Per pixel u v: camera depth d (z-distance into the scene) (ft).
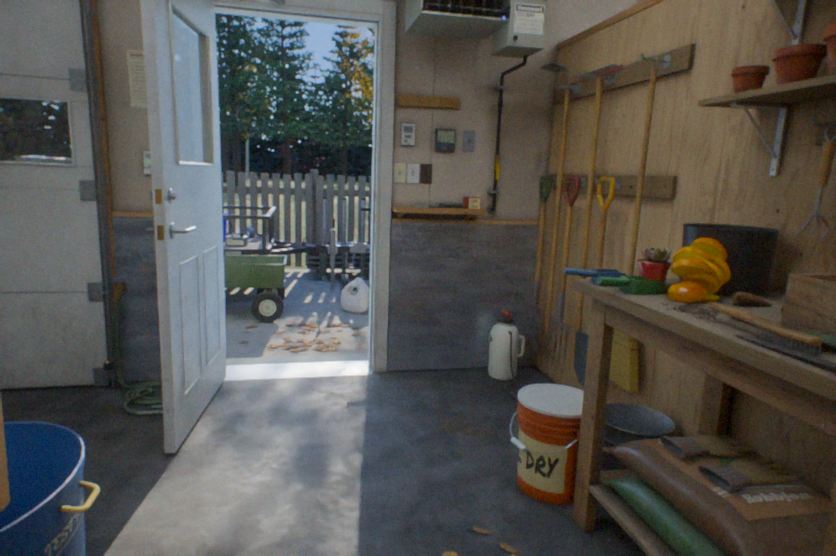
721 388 6.419
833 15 5.357
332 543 6.056
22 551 4.112
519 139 11.040
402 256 10.907
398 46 10.255
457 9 9.079
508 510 6.762
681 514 5.238
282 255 16.049
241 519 6.420
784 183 5.838
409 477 7.401
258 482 7.173
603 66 9.232
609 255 9.030
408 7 9.438
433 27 9.318
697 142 7.072
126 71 9.465
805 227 5.351
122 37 9.364
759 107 5.752
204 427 8.632
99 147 9.239
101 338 9.921
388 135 10.406
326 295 18.072
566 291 10.475
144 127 9.672
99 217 9.637
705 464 5.293
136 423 8.708
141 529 6.212
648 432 7.749
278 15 10.041
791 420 5.771
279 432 8.538
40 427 5.511
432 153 10.745
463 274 11.231
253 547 5.960
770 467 5.118
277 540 6.079
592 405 6.190
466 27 9.249
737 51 6.464
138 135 9.677
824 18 5.443
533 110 10.987
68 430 5.368
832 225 5.333
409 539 6.163
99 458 7.663
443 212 10.303
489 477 7.477
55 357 9.831
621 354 8.147
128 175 9.762
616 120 8.845
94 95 9.340
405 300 11.088
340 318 15.287
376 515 6.566
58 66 9.032
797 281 4.253
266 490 7.001
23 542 4.110
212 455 7.807
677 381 7.442
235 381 10.517
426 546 6.059
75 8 8.935
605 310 5.923
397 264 10.917
